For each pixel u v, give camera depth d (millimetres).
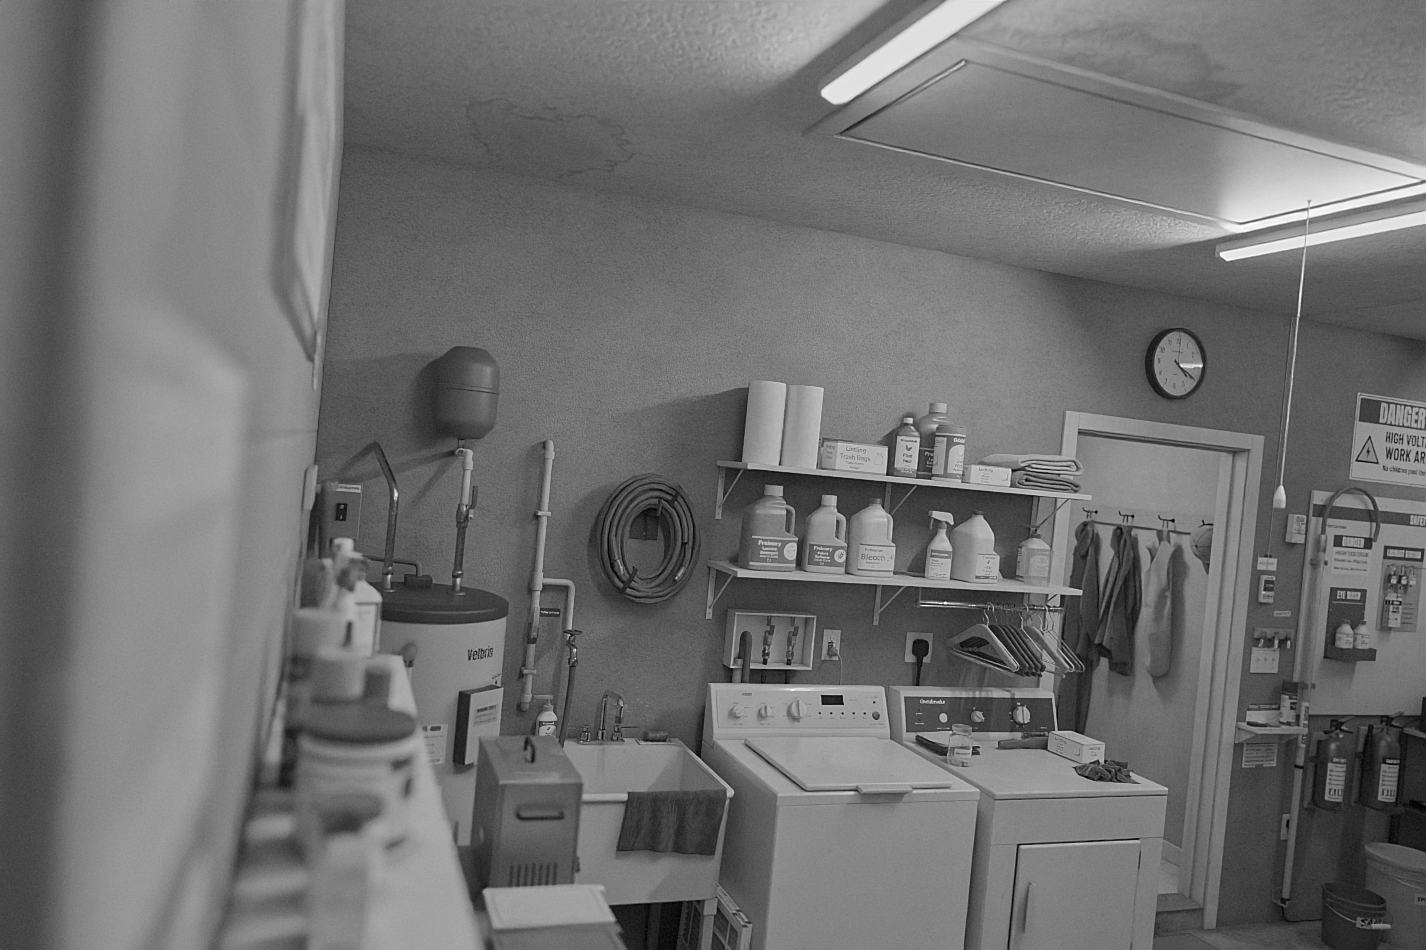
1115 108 2303
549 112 2733
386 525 3288
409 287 3281
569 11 2091
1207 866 4522
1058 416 4153
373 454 3266
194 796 641
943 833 3141
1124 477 5563
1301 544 4631
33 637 236
